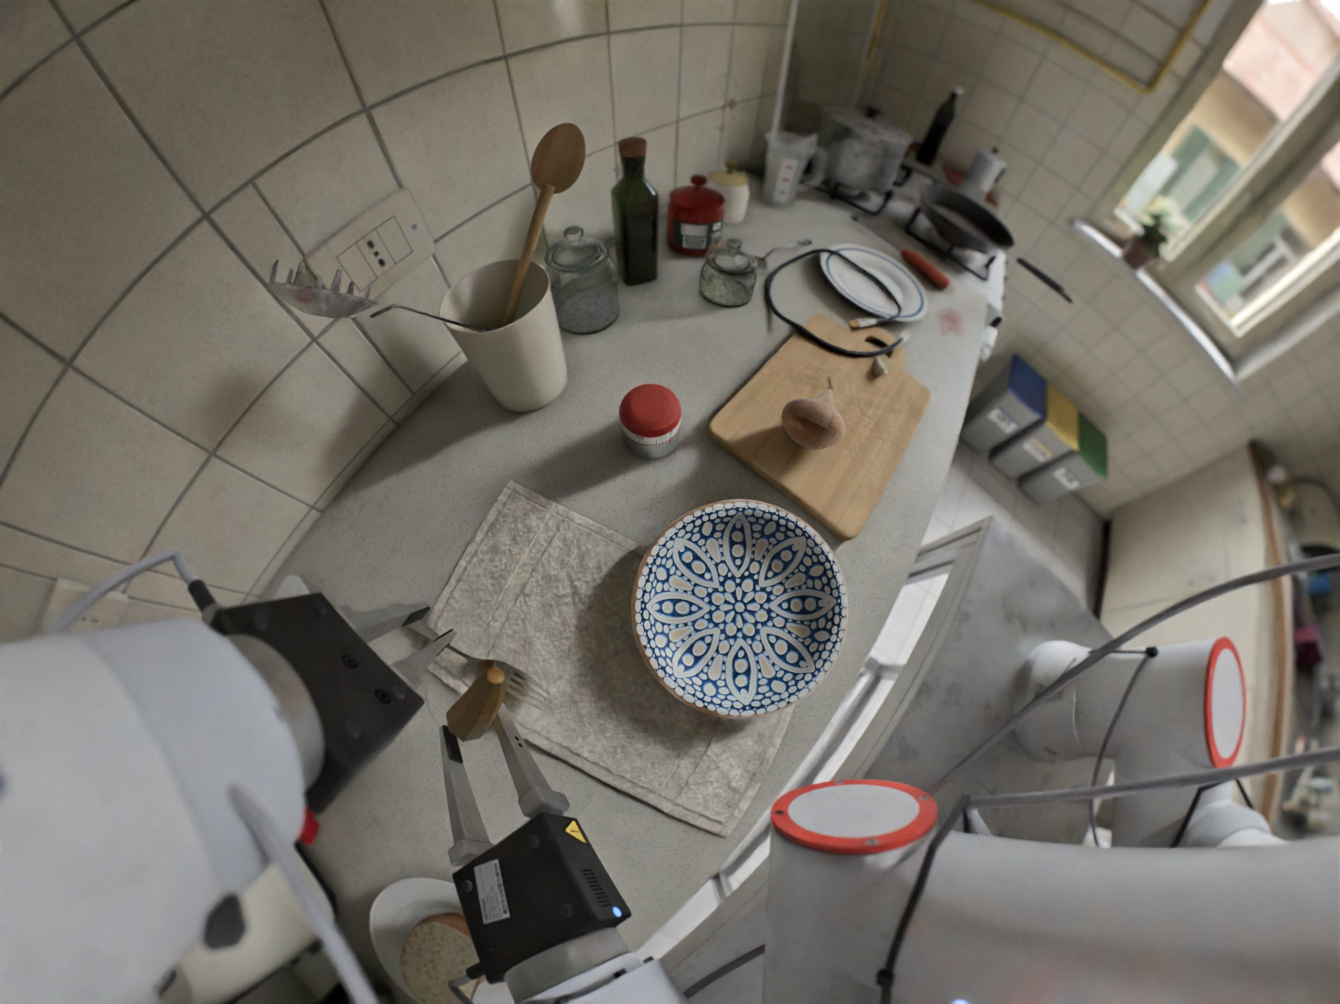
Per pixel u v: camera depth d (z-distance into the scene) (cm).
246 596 33.3
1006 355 123.2
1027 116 56.1
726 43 38.5
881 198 69.7
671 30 31.4
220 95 9.4
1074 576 119.4
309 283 24.5
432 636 33.2
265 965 10.3
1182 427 73.3
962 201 60.2
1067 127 49.8
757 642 33.4
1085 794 6.7
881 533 38.0
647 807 28.5
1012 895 5.5
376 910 21.0
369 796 27.4
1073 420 105.3
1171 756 11.4
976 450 142.3
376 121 19.6
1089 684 21.9
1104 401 98.3
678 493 39.9
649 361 46.4
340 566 36.7
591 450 41.8
